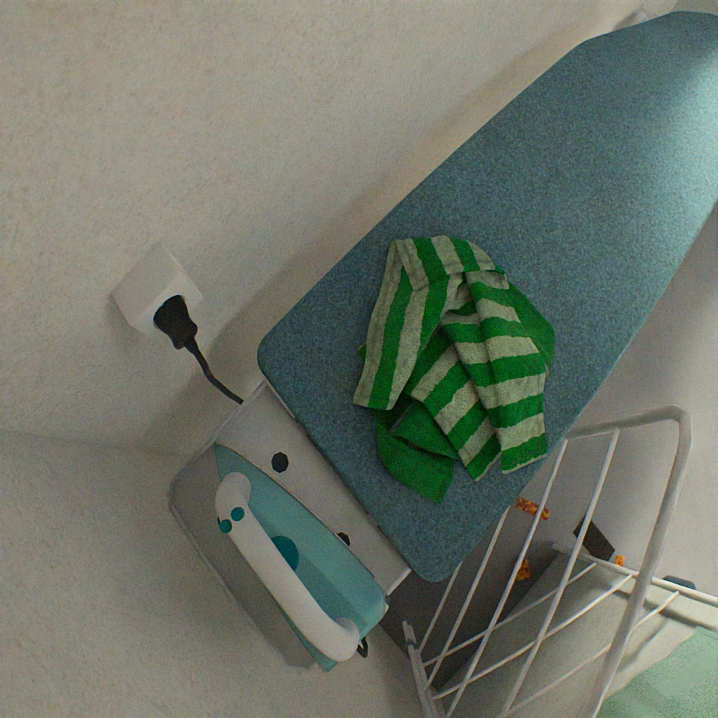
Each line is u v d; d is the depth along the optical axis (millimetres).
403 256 563
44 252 287
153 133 301
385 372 520
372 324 546
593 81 643
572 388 552
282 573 403
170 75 274
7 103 194
